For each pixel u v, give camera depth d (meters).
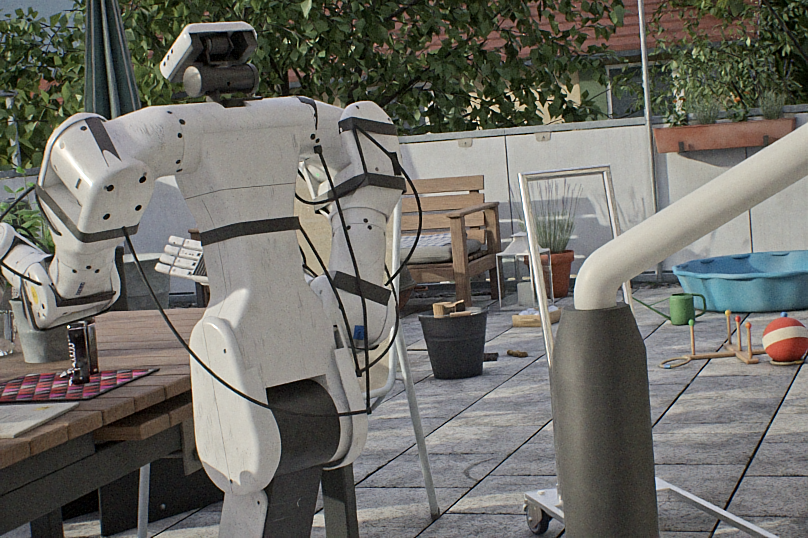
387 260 4.348
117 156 2.138
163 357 2.908
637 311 8.262
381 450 5.373
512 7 15.228
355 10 14.743
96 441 4.472
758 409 5.516
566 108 16.458
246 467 2.218
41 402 2.518
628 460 0.497
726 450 4.940
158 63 13.766
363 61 15.330
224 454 2.252
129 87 9.504
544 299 4.027
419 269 8.711
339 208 2.370
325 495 3.455
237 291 2.264
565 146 9.357
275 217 2.293
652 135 9.141
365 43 15.848
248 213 2.260
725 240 9.101
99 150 2.142
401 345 4.236
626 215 9.283
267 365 2.253
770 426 5.234
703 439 5.122
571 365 0.497
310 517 2.368
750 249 9.058
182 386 2.640
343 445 2.332
